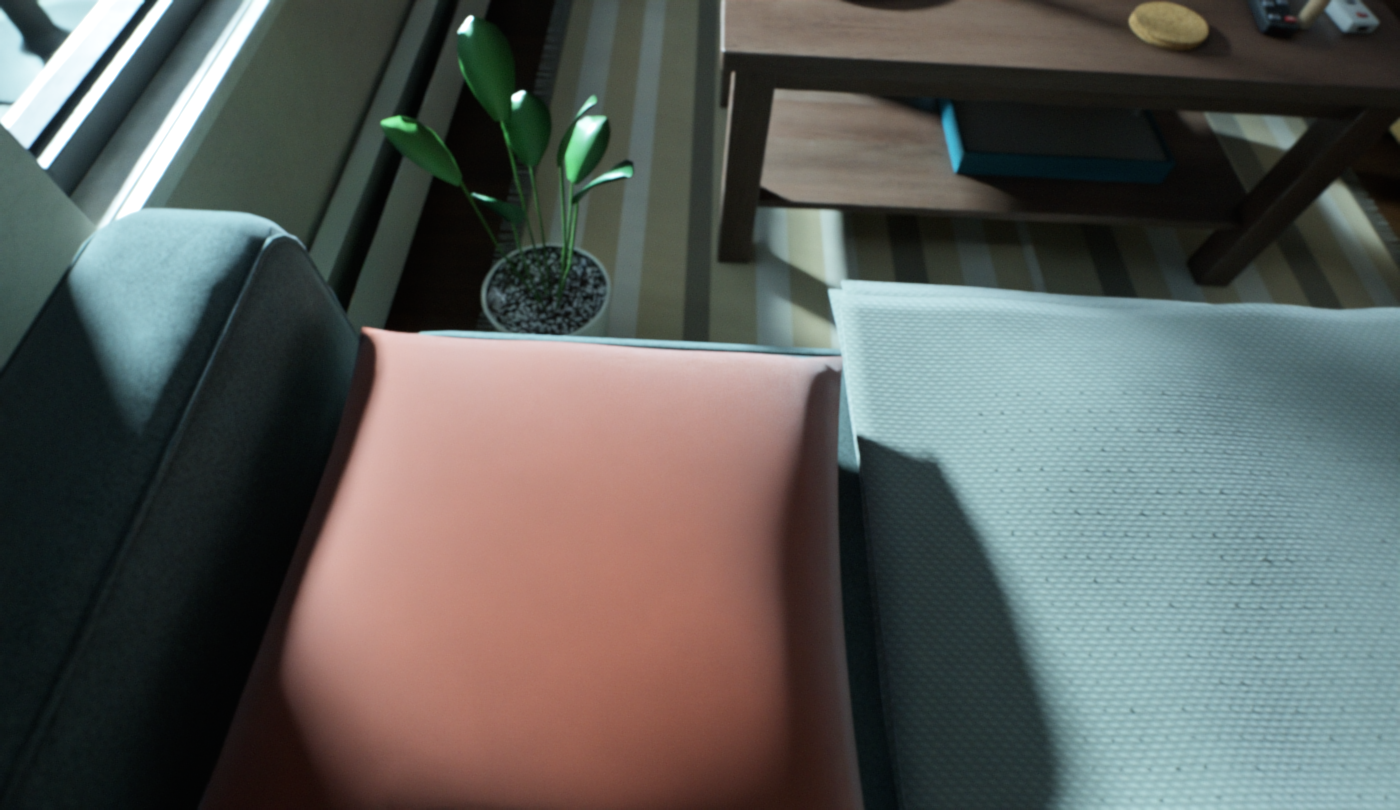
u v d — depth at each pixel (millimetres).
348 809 384
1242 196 1264
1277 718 510
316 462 591
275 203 973
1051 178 1268
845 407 661
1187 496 594
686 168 1447
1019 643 531
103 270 500
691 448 491
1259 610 554
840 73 962
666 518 459
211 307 495
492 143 1471
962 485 599
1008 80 964
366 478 480
